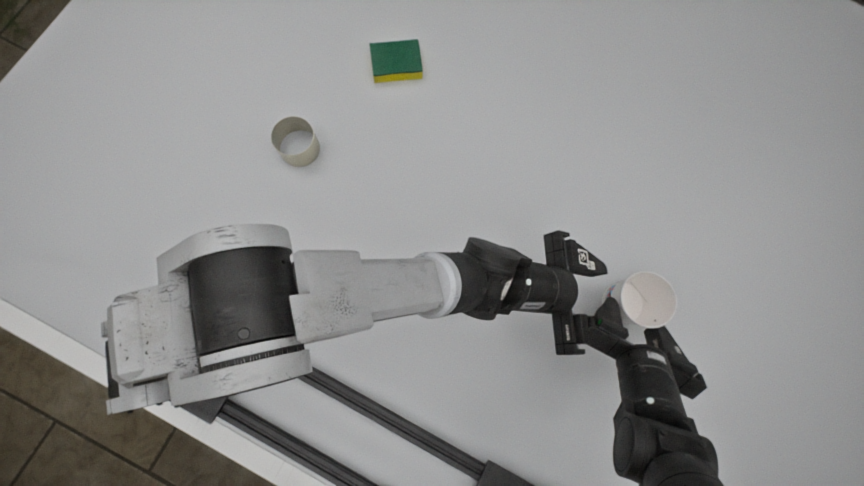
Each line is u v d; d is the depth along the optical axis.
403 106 0.698
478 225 0.661
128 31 0.705
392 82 0.706
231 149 0.670
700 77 0.731
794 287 0.661
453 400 0.606
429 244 0.651
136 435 1.286
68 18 0.705
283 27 0.719
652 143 0.702
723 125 0.714
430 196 0.667
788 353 0.639
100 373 0.597
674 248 0.666
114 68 0.690
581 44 0.735
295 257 0.268
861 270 0.671
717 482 0.334
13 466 1.257
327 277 0.271
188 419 0.589
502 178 0.679
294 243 0.643
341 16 0.728
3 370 1.310
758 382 0.629
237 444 0.585
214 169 0.662
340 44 0.716
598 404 0.613
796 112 0.724
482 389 0.610
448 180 0.674
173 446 1.285
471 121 0.697
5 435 1.273
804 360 0.638
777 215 0.684
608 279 0.651
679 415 0.426
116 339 0.254
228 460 1.283
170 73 0.693
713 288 0.655
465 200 0.668
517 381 0.615
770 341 0.642
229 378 0.228
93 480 1.258
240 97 0.689
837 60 0.749
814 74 0.741
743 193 0.690
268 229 0.258
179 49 0.702
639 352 0.494
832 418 0.622
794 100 0.729
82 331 0.605
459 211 0.664
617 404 0.614
